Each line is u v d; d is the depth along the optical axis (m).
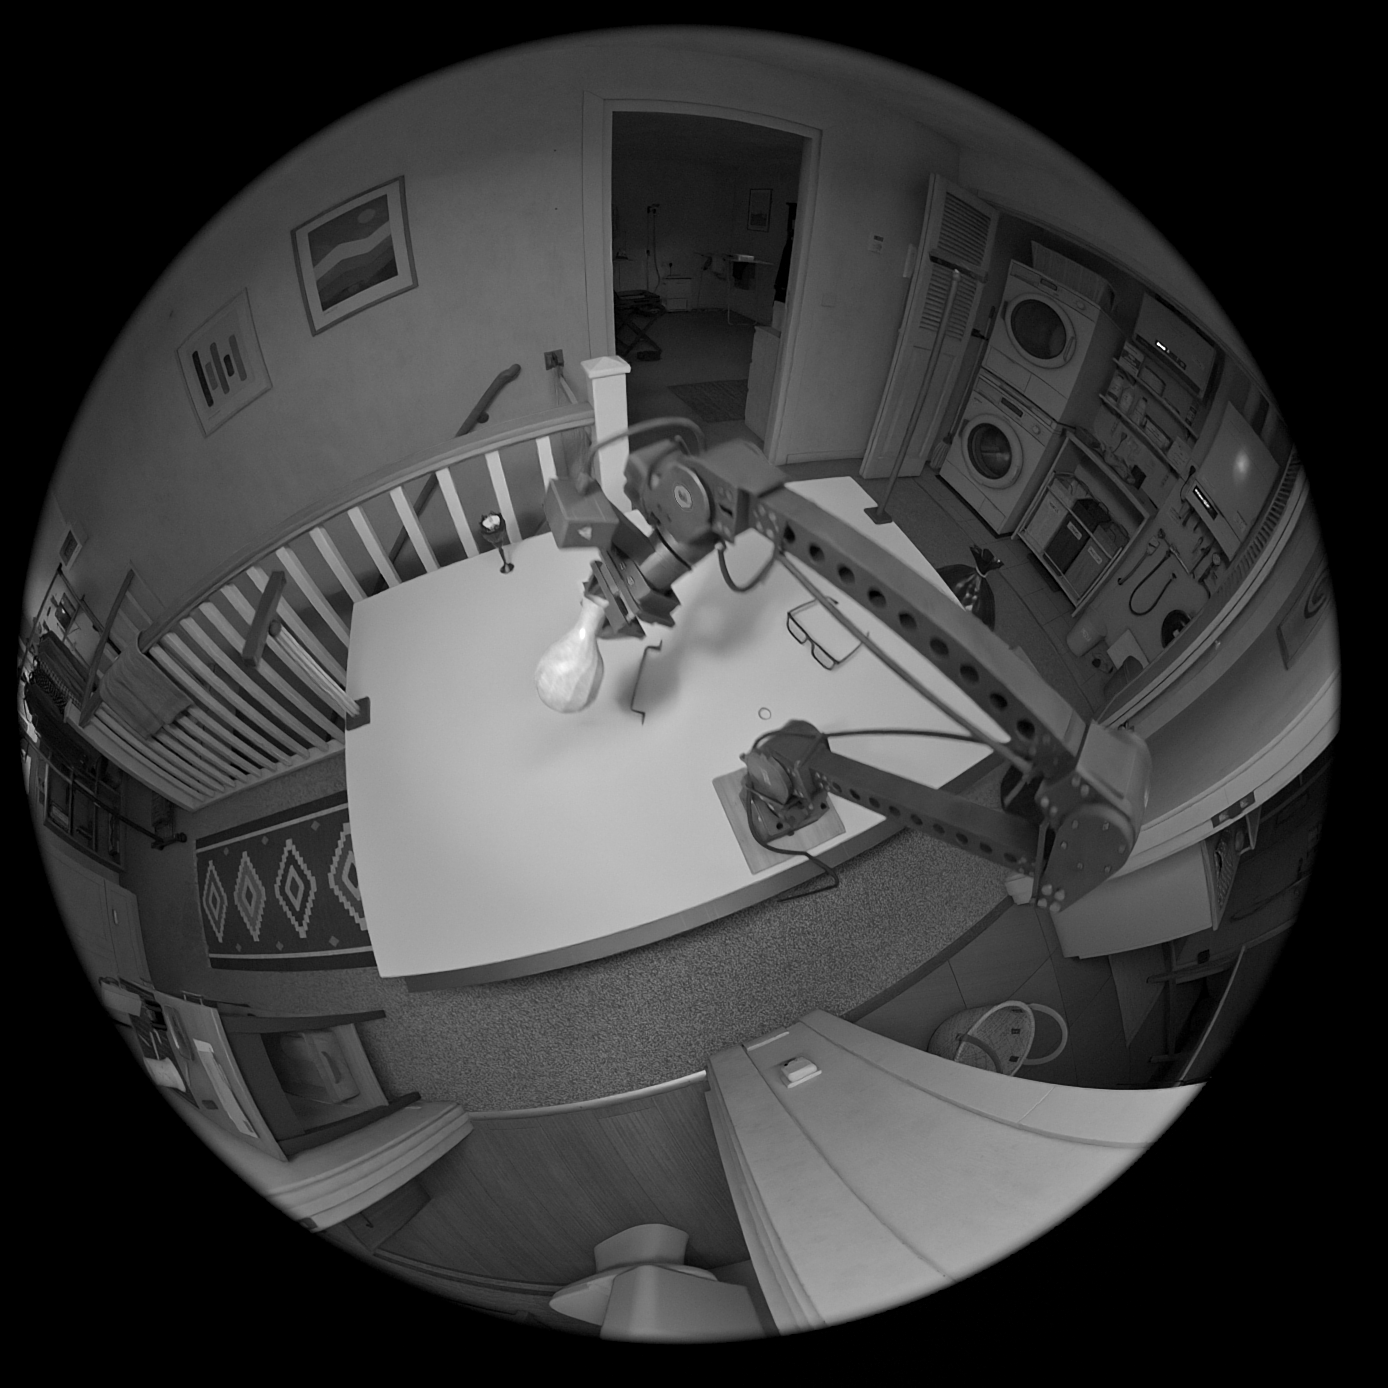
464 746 0.717
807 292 1.389
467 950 0.546
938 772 0.711
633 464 0.399
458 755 0.708
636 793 0.691
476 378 1.340
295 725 1.176
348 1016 0.752
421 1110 0.687
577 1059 0.954
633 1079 0.929
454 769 0.695
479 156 0.463
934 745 0.738
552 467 0.918
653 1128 0.830
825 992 1.077
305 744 2.600
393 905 0.567
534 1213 0.546
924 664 0.826
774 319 1.914
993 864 1.253
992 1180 0.104
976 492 2.186
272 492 1.199
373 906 0.560
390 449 1.407
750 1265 0.370
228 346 0.526
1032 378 1.374
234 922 0.942
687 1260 0.423
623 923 0.589
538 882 0.613
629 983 1.097
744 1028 1.026
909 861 1.282
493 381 1.340
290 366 0.826
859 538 0.291
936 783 0.701
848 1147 0.325
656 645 0.828
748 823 0.593
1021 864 0.271
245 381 0.717
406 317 0.965
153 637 0.544
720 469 0.316
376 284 0.769
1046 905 0.224
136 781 1.101
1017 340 1.289
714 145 1.587
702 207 3.065
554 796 0.683
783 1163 0.330
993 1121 0.212
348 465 1.350
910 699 0.785
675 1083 0.923
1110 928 0.795
